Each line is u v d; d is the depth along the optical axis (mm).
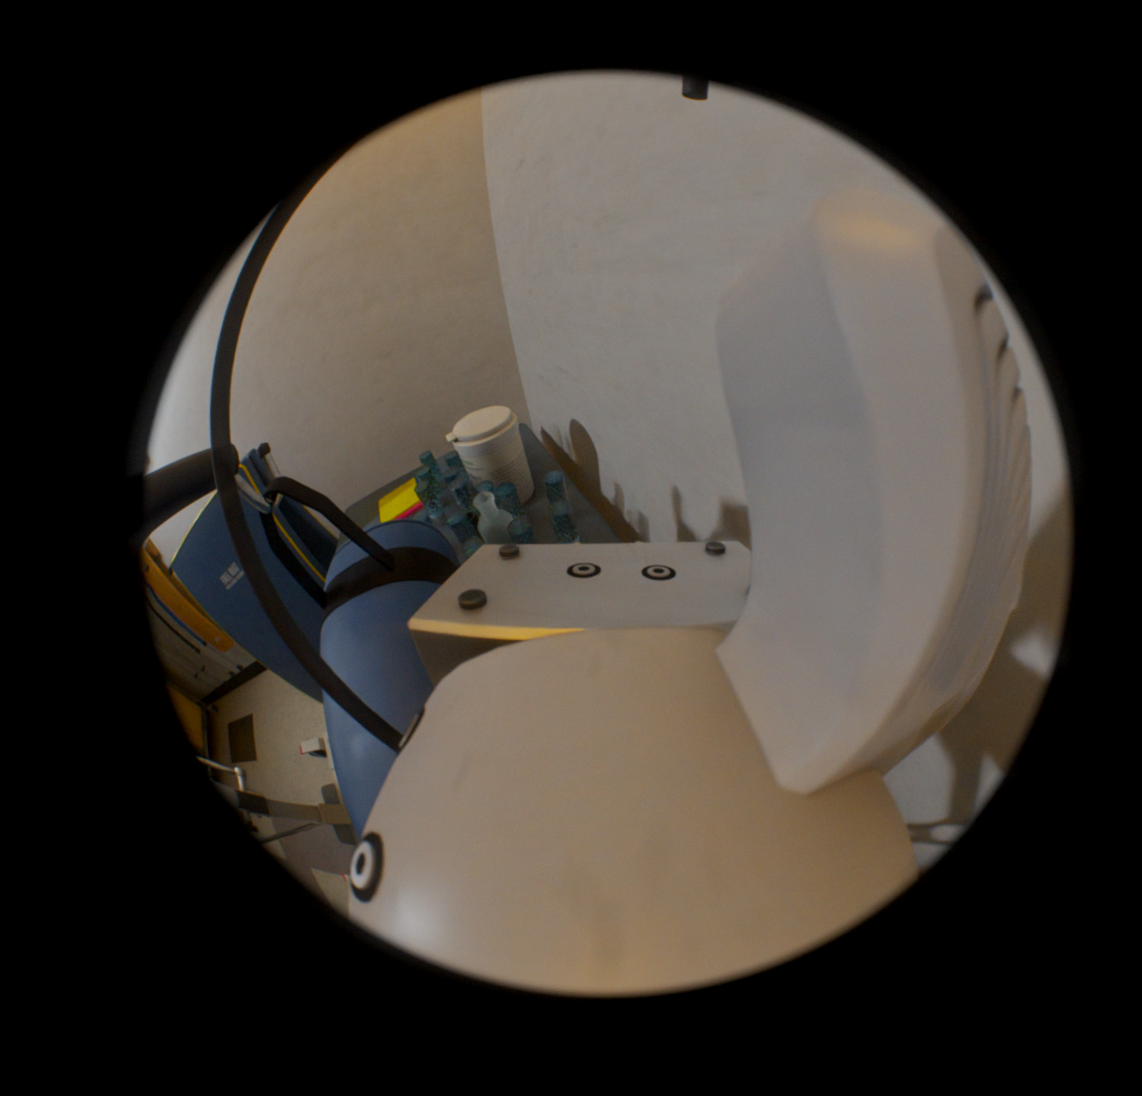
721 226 109
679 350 224
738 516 262
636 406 332
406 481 605
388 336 476
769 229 87
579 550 83
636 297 226
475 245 421
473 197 304
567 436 621
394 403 606
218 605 257
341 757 116
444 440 769
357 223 190
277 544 151
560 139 102
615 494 522
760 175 55
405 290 417
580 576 67
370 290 359
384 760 124
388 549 264
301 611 475
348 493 668
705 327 185
